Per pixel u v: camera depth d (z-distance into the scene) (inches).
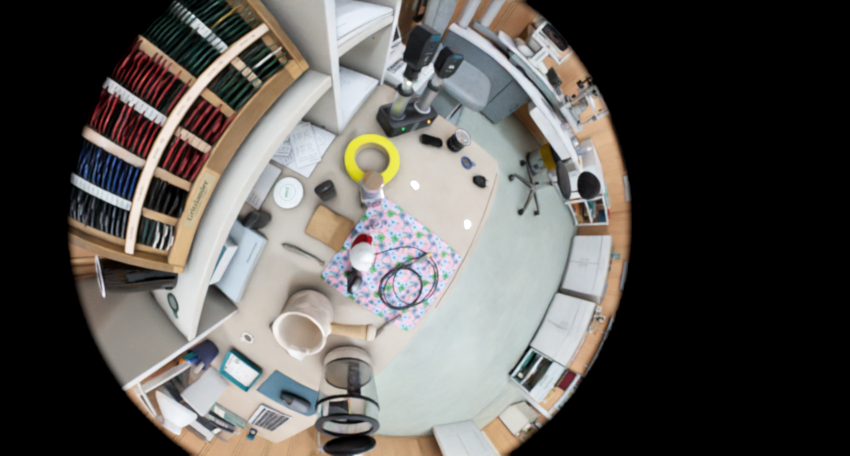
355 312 15.18
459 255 15.30
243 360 14.05
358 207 15.60
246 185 7.95
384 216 15.47
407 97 10.93
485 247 44.74
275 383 14.57
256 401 14.39
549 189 45.72
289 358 14.91
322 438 32.65
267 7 3.34
